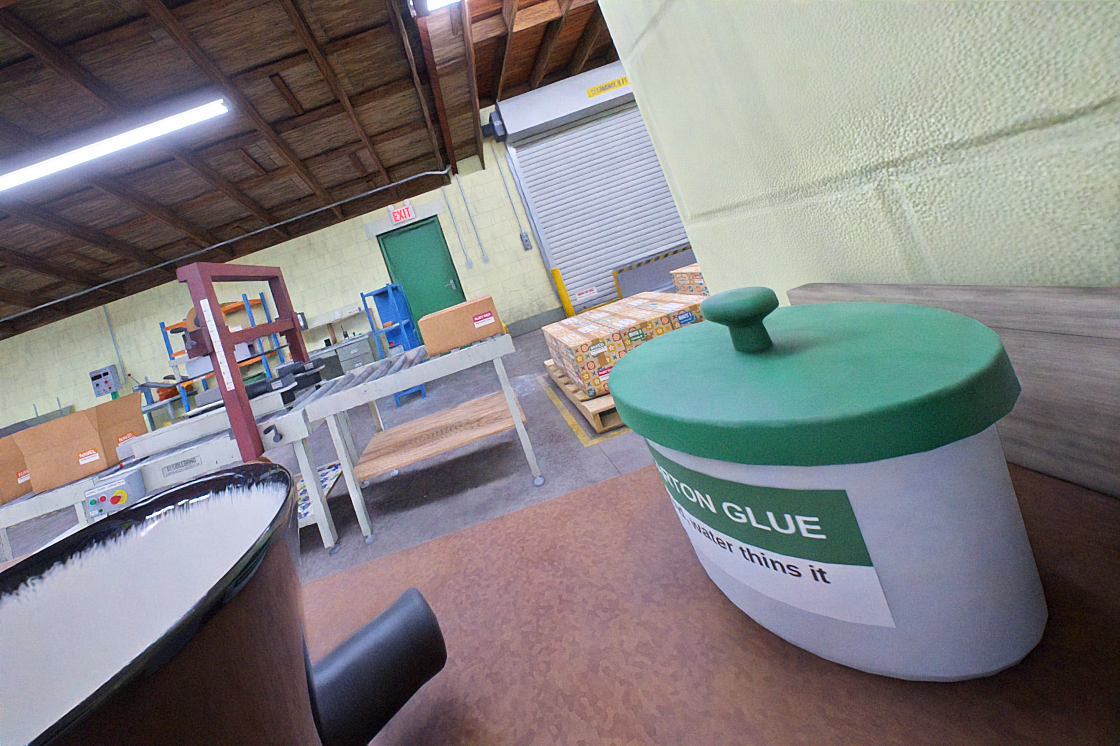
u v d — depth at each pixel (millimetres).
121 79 3109
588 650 174
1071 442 168
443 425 2150
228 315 5486
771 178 310
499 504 1743
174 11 2767
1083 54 152
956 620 123
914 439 114
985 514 123
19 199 3826
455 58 3928
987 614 122
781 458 127
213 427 1919
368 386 1826
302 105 3865
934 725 118
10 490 2068
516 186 5490
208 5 2799
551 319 5389
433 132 4483
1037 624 126
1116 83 147
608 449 1879
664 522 230
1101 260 165
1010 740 111
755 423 131
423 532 1731
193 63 3171
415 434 2161
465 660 189
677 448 154
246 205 4640
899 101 213
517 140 5497
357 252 5491
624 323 2355
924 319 158
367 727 147
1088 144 158
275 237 5551
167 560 104
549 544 244
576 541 239
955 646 124
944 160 203
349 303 5459
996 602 123
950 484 122
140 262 4974
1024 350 173
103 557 101
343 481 2574
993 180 188
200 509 108
